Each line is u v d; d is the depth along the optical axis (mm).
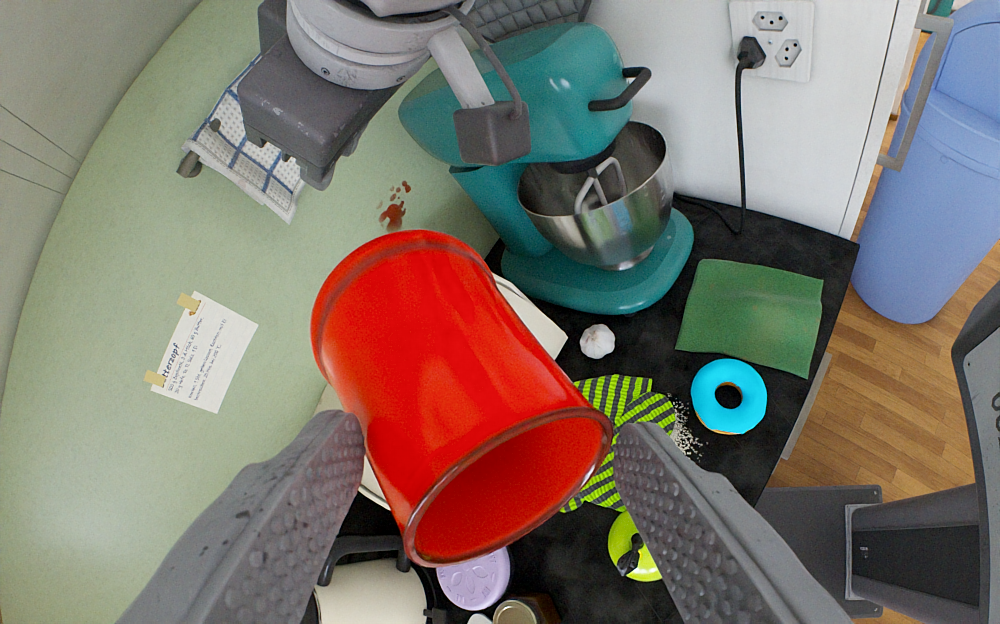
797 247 407
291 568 55
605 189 456
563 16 241
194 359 324
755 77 241
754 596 51
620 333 497
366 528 515
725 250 452
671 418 442
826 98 217
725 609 58
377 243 107
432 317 96
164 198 202
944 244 612
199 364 332
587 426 123
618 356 492
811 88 216
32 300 128
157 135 159
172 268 250
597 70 206
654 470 90
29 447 164
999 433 114
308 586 61
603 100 218
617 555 366
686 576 72
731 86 268
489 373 89
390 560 525
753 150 341
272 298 380
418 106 274
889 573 579
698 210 480
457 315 98
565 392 96
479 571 443
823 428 1103
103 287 190
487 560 439
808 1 132
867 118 207
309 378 488
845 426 1068
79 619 246
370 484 443
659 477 87
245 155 232
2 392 124
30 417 159
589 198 467
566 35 185
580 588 455
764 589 51
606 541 452
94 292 183
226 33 143
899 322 1011
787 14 153
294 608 55
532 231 495
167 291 258
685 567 74
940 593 392
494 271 630
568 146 271
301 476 60
